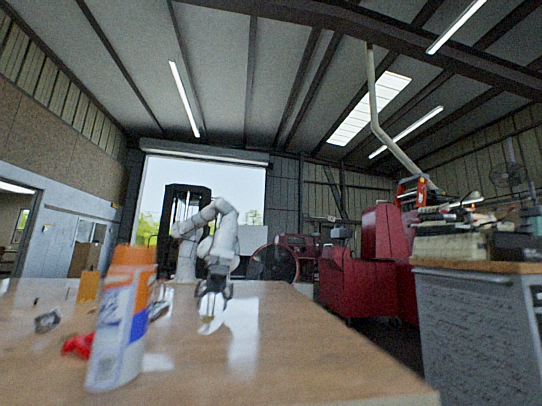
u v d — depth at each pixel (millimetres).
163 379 356
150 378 358
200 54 4137
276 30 3744
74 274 3642
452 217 1148
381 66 4290
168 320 645
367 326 2564
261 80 4841
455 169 6422
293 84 4991
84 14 3205
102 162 5441
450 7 3251
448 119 5479
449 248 1050
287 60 4353
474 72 3617
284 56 4259
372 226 2499
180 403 303
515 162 4551
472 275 928
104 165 5528
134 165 6881
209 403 305
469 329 923
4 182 4676
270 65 4455
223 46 3995
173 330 568
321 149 7880
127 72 4449
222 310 705
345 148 7618
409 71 4378
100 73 4469
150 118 6029
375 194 8660
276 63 4413
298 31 3778
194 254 1396
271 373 385
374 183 8756
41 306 741
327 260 2720
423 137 6206
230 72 4586
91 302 815
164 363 405
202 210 1275
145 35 3732
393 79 4606
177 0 2738
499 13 3255
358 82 4786
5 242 5718
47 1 3175
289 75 4735
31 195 6056
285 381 363
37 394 310
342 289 2506
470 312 924
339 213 8136
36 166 3709
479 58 3736
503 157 5235
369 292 2530
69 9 3290
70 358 411
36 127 3659
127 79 4427
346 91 5076
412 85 4701
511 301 792
